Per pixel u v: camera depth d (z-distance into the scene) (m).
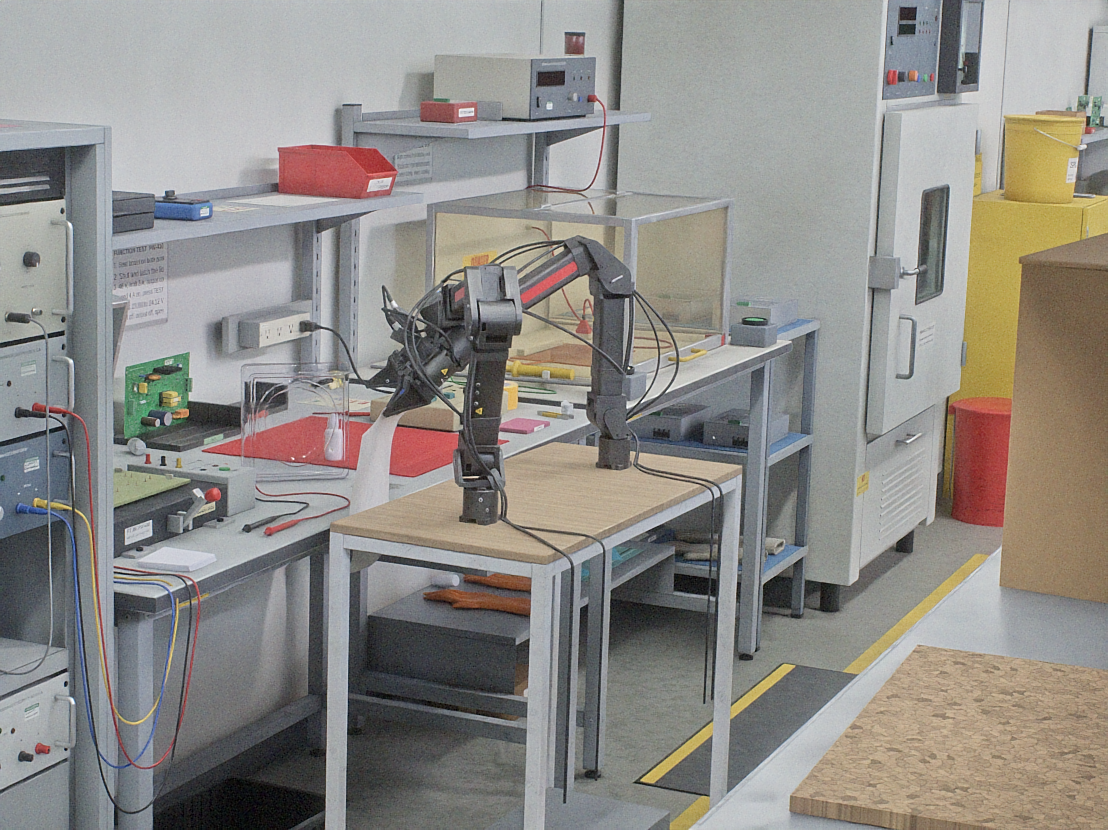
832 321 6.636
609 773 5.345
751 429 6.182
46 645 3.389
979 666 0.640
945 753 0.564
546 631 3.634
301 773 5.276
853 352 6.625
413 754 5.432
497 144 6.140
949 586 7.178
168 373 4.538
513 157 6.243
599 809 4.399
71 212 3.275
